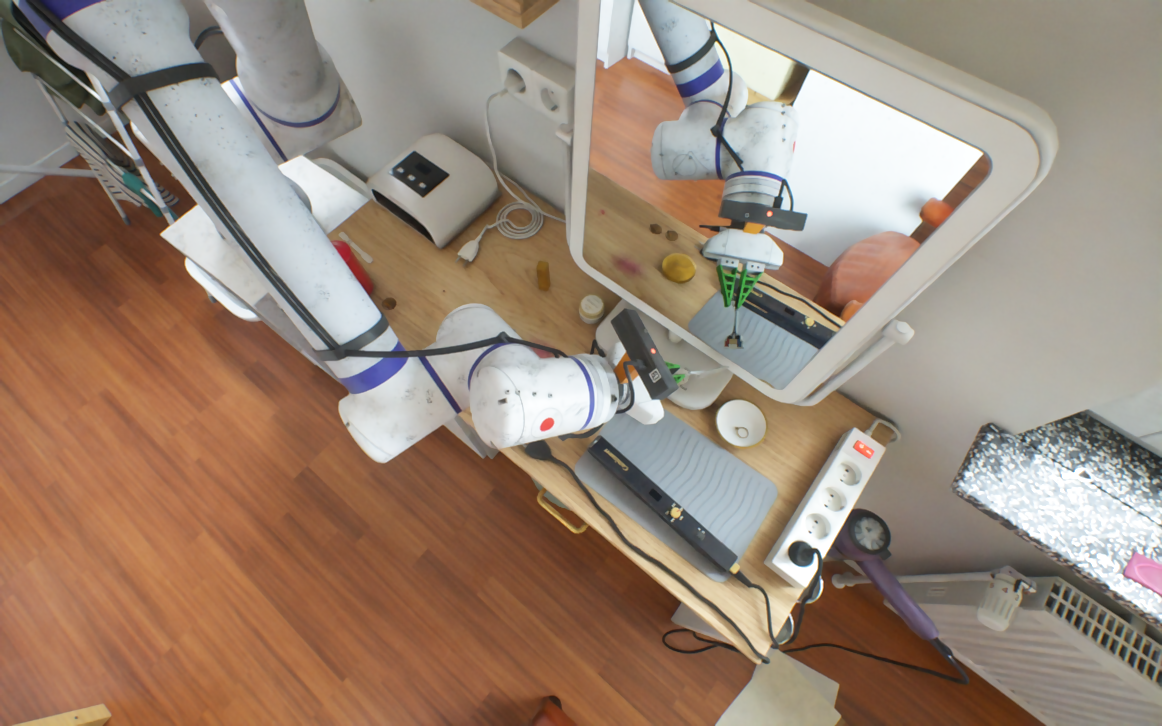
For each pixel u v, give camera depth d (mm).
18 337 1838
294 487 1622
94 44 434
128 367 1789
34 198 2091
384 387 632
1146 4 375
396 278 1036
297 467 1647
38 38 1353
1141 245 484
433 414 665
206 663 1429
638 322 678
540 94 817
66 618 1476
